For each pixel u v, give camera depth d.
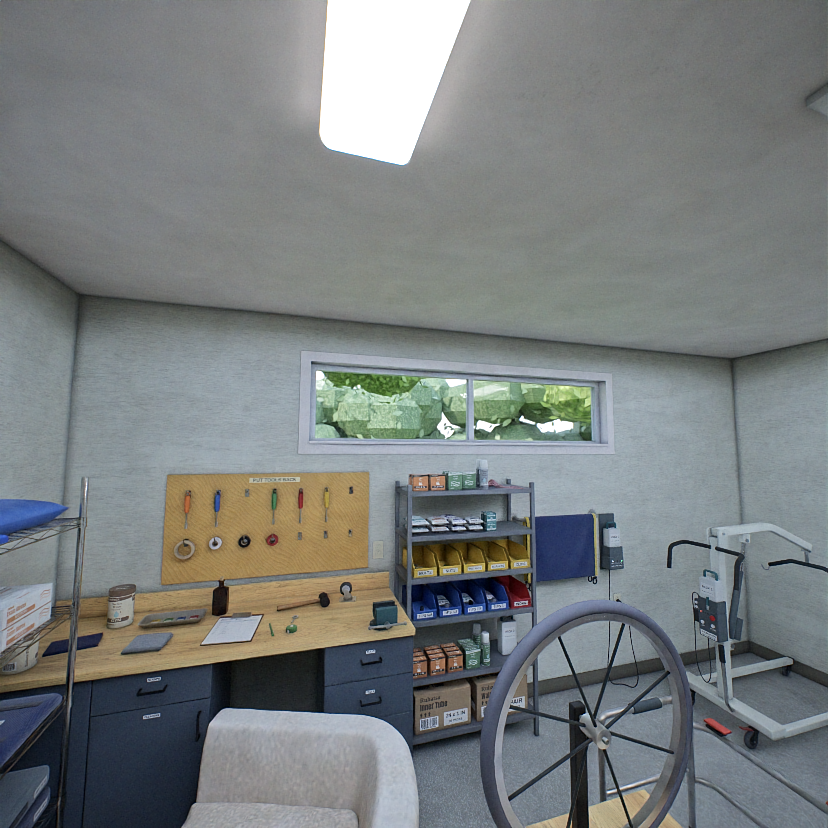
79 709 1.597
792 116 1.021
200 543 2.312
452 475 2.474
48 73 0.914
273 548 2.426
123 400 2.267
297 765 1.512
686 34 0.821
